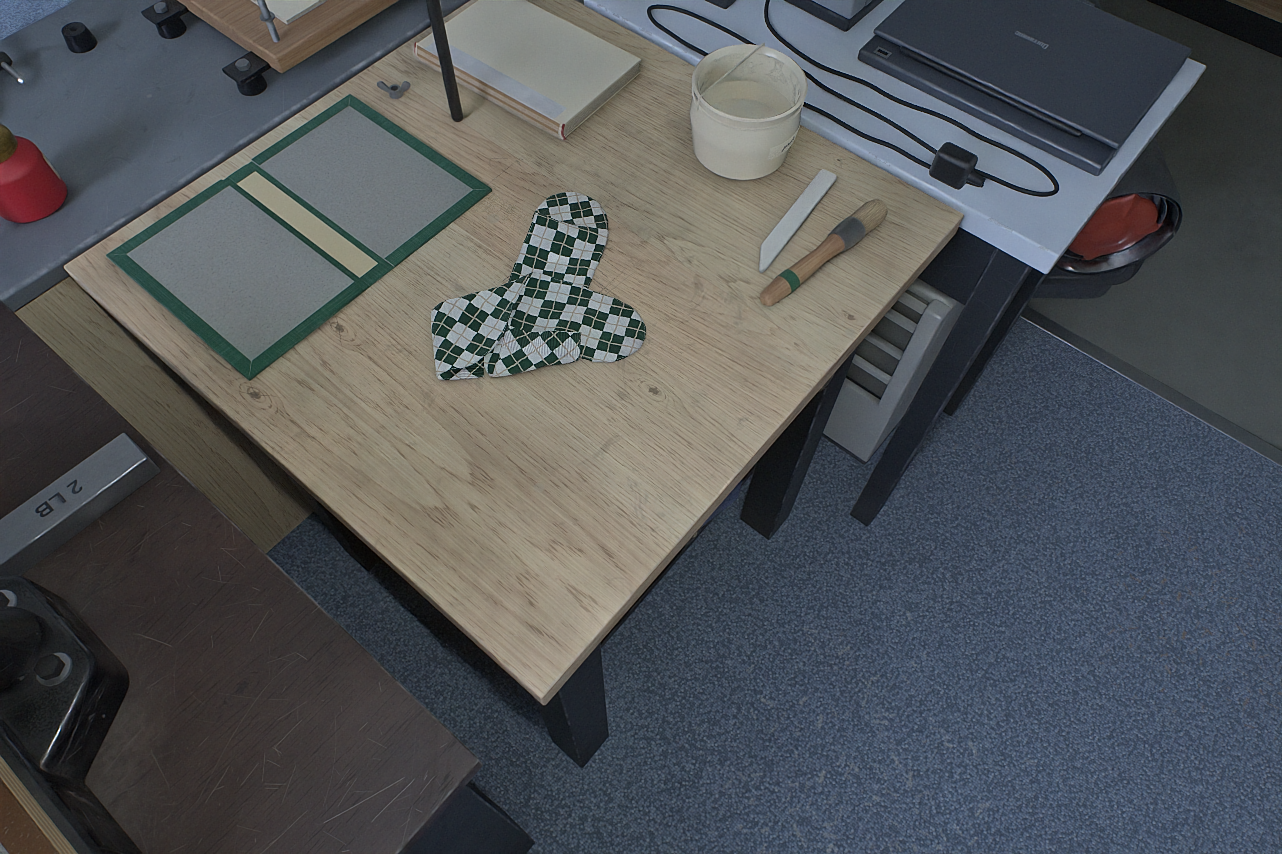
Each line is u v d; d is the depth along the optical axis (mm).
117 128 936
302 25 961
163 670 630
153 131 935
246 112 951
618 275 844
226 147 924
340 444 747
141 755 601
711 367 791
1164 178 1314
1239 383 1698
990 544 1523
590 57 976
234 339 797
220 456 1192
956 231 909
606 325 810
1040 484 1583
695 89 851
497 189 899
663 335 808
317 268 840
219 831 577
